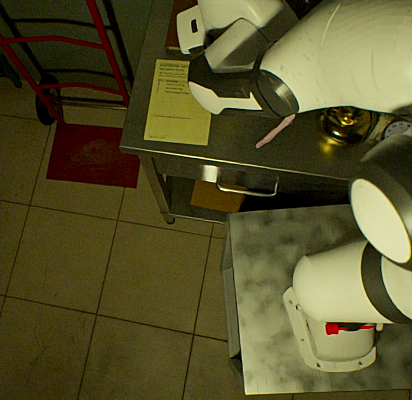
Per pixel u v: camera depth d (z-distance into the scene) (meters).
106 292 1.891
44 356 1.859
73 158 2.037
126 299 1.875
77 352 1.848
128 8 1.529
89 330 1.863
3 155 2.086
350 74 0.381
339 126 0.970
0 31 1.819
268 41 0.612
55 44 1.831
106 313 1.871
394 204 0.306
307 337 0.937
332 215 0.998
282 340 0.950
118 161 2.010
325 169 1.011
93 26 1.665
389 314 0.530
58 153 2.050
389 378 0.913
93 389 1.809
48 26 1.720
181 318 1.834
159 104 1.090
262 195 1.116
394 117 1.021
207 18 0.665
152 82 1.106
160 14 1.147
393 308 0.518
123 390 1.796
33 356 1.864
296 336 0.941
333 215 0.998
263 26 0.606
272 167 1.025
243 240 1.006
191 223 1.918
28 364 1.859
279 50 0.469
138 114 1.090
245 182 1.159
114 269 1.909
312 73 0.437
